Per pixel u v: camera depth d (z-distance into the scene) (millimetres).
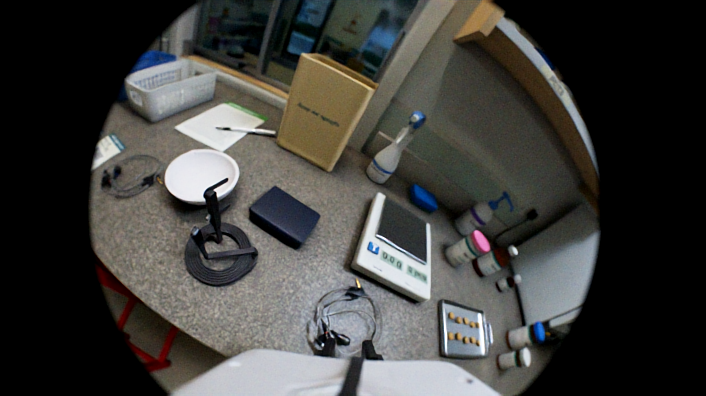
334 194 420
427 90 430
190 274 204
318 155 431
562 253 426
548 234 509
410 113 485
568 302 334
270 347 199
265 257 270
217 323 188
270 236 294
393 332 281
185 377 555
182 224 234
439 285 393
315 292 271
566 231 438
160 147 281
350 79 299
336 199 413
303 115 369
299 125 388
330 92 324
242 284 231
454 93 412
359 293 291
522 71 249
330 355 98
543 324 392
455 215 640
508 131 423
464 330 339
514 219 608
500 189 550
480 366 296
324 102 340
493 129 437
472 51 321
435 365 60
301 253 300
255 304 224
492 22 168
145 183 228
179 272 198
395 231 373
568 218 445
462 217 568
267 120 483
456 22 291
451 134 490
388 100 464
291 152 443
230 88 512
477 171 538
